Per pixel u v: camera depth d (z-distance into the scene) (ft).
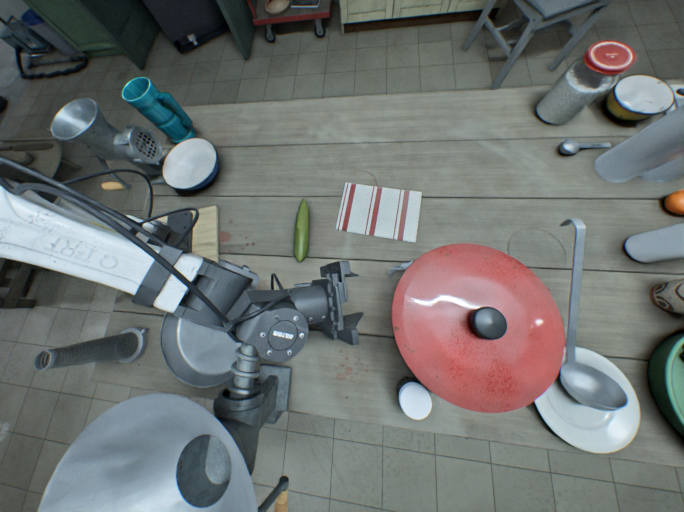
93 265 0.664
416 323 1.040
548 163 1.744
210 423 0.753
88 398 4.329
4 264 4.555
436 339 0.998
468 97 2.000
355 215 1.825
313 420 3.744
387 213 1.793
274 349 0.735
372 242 1.755
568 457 3.205
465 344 0.971
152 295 0.737
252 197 2.009
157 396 0.705
